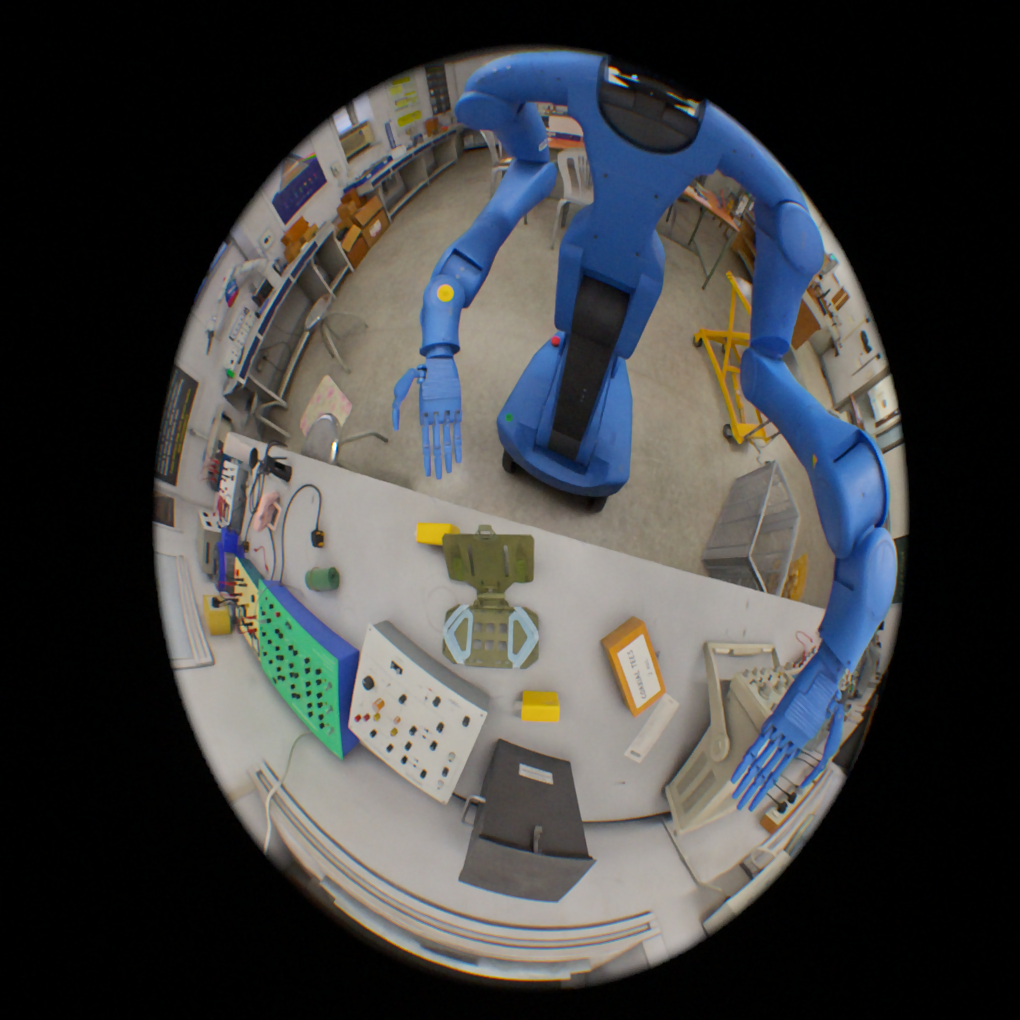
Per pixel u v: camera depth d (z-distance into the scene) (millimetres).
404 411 1302
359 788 298
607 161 138
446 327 339
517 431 882
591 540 1211
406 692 376
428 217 1629
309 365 1399
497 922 120
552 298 1398
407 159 1117
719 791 229
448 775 354
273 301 730
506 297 1401
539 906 167
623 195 180
